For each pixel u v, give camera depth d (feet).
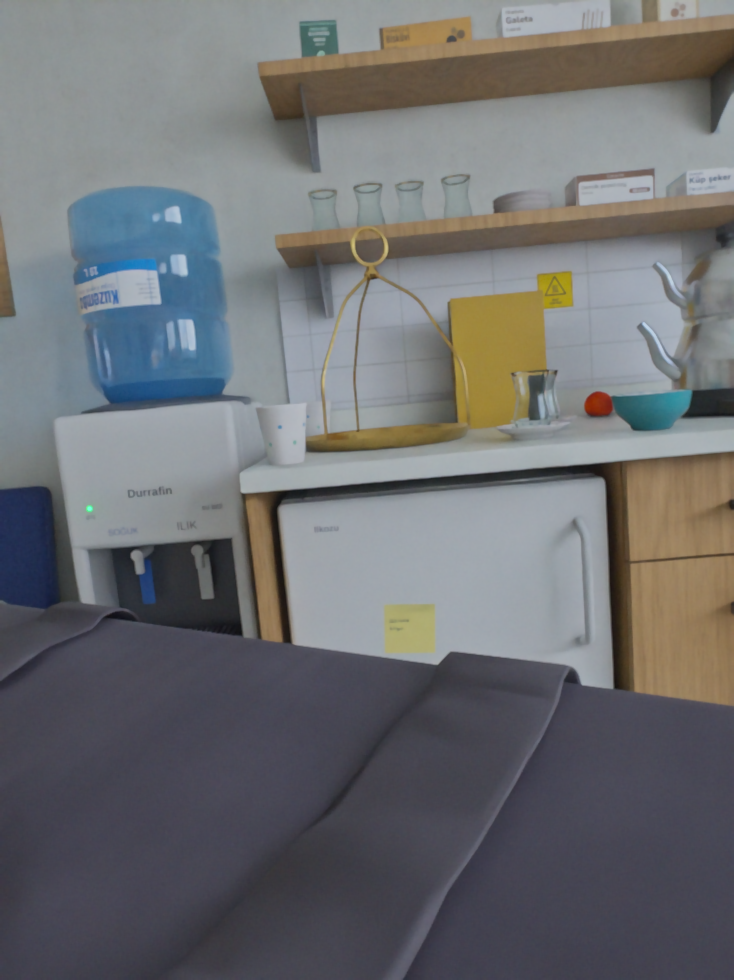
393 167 4.689
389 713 0.694
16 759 0.727
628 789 0.543
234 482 3.823
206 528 3.857
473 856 0.504
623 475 3.122
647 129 4.636
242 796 0.604
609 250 4.725
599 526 3.218
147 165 4.705
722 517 3.106
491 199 4.711
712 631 3.182
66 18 4.578
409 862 0.486
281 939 0.446
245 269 4.796
